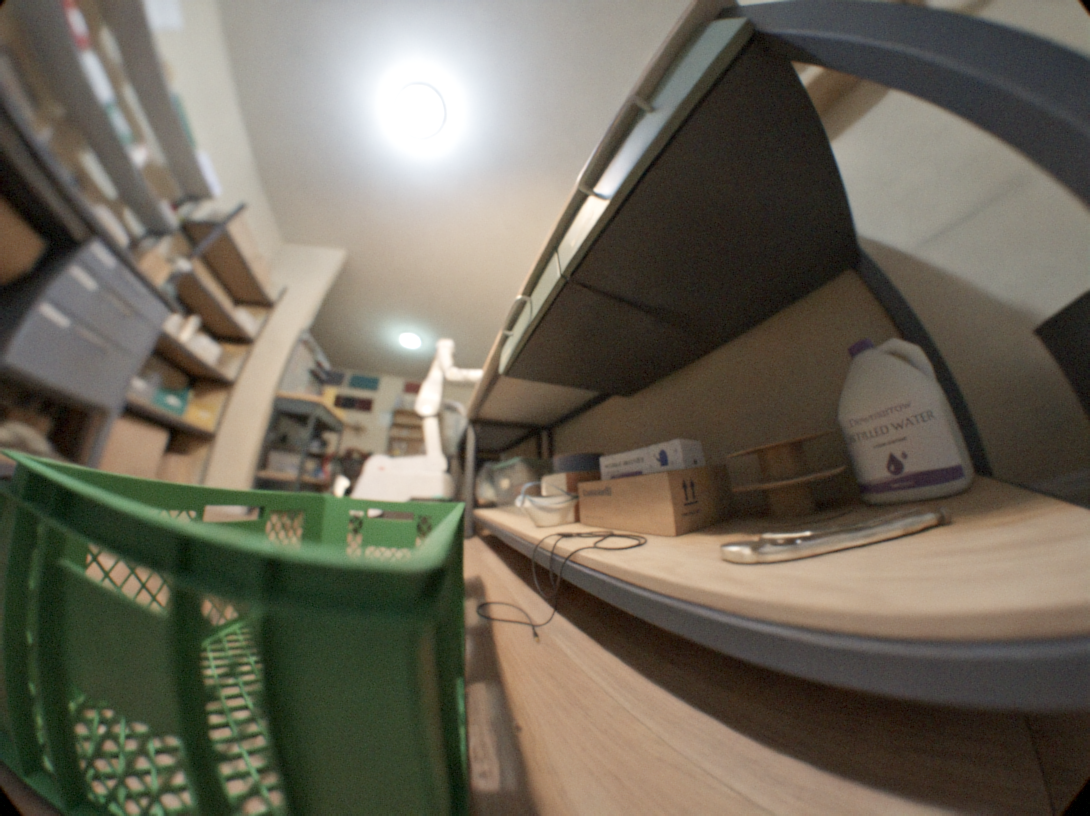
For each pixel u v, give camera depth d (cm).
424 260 208.4
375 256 193.8
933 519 7.4
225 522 20.0
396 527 52.7
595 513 56.4
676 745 9.8
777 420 49.9
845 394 24.7
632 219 29.0
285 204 123.0
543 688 19.8
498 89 90.4
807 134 13.5
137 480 8.8
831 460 36.5
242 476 93.0
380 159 117.5
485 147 123.6
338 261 173.6
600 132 115.9
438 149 120.2
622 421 108.8
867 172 23.6
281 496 33.3
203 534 5.1
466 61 73.6
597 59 74.9
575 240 35.1
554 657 26.0
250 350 114.4
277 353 126.7
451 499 135.8
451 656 11.9
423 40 59.0
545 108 102.4
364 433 369.0
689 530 35.5
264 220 119.6
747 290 39.9
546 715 15.6
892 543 9.3
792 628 8.7
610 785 7.3
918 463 13.2
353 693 5.5
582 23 57.5
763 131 15.1
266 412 114.3
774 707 9.8
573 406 133.1
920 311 20.5
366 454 266.5
